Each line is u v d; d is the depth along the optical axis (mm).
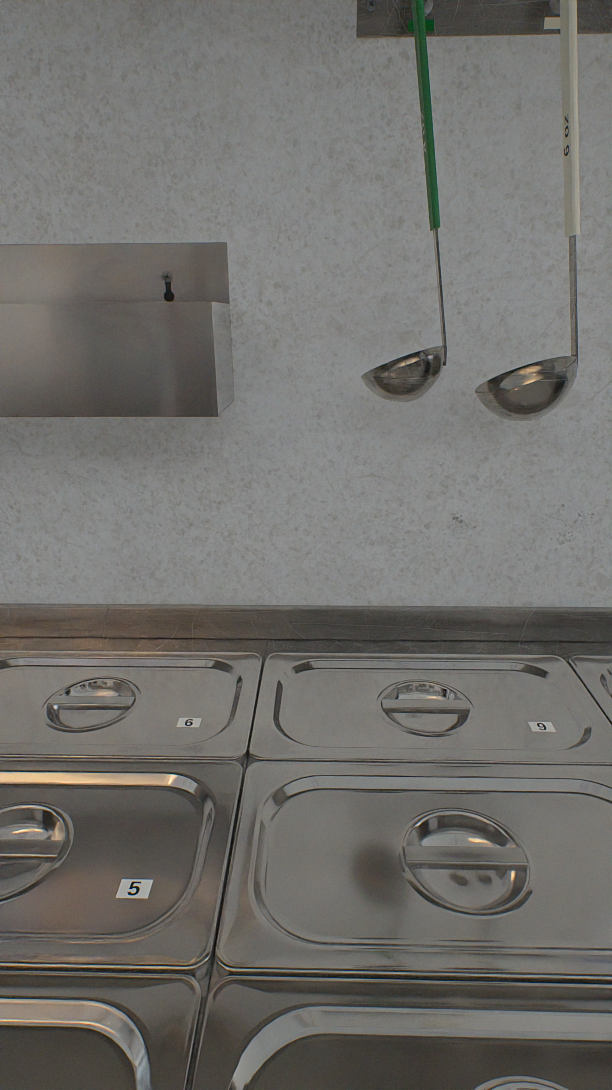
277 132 559
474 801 481
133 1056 315
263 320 615
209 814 465
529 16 522
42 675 654
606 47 531
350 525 687
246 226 586
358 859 430
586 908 394
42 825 476
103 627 722
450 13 523
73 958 358
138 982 345
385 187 572
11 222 591
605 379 626
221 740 540
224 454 663
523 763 512
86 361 530
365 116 553
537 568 699
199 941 367
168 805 479
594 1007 331
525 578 704
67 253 597
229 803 471
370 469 665
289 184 573
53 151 569
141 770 505
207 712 591
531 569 700
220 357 555
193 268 599
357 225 583
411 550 696
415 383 544
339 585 713
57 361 531
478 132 555
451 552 695
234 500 681
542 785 492
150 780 500
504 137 556
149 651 684
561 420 641
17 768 509
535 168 563
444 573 704
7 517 695
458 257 591
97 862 429
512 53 534
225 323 583
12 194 582
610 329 609
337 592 716
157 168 572
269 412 647
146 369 531
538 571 700
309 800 483
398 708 591
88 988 342
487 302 604
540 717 581
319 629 715
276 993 338
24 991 340
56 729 568
